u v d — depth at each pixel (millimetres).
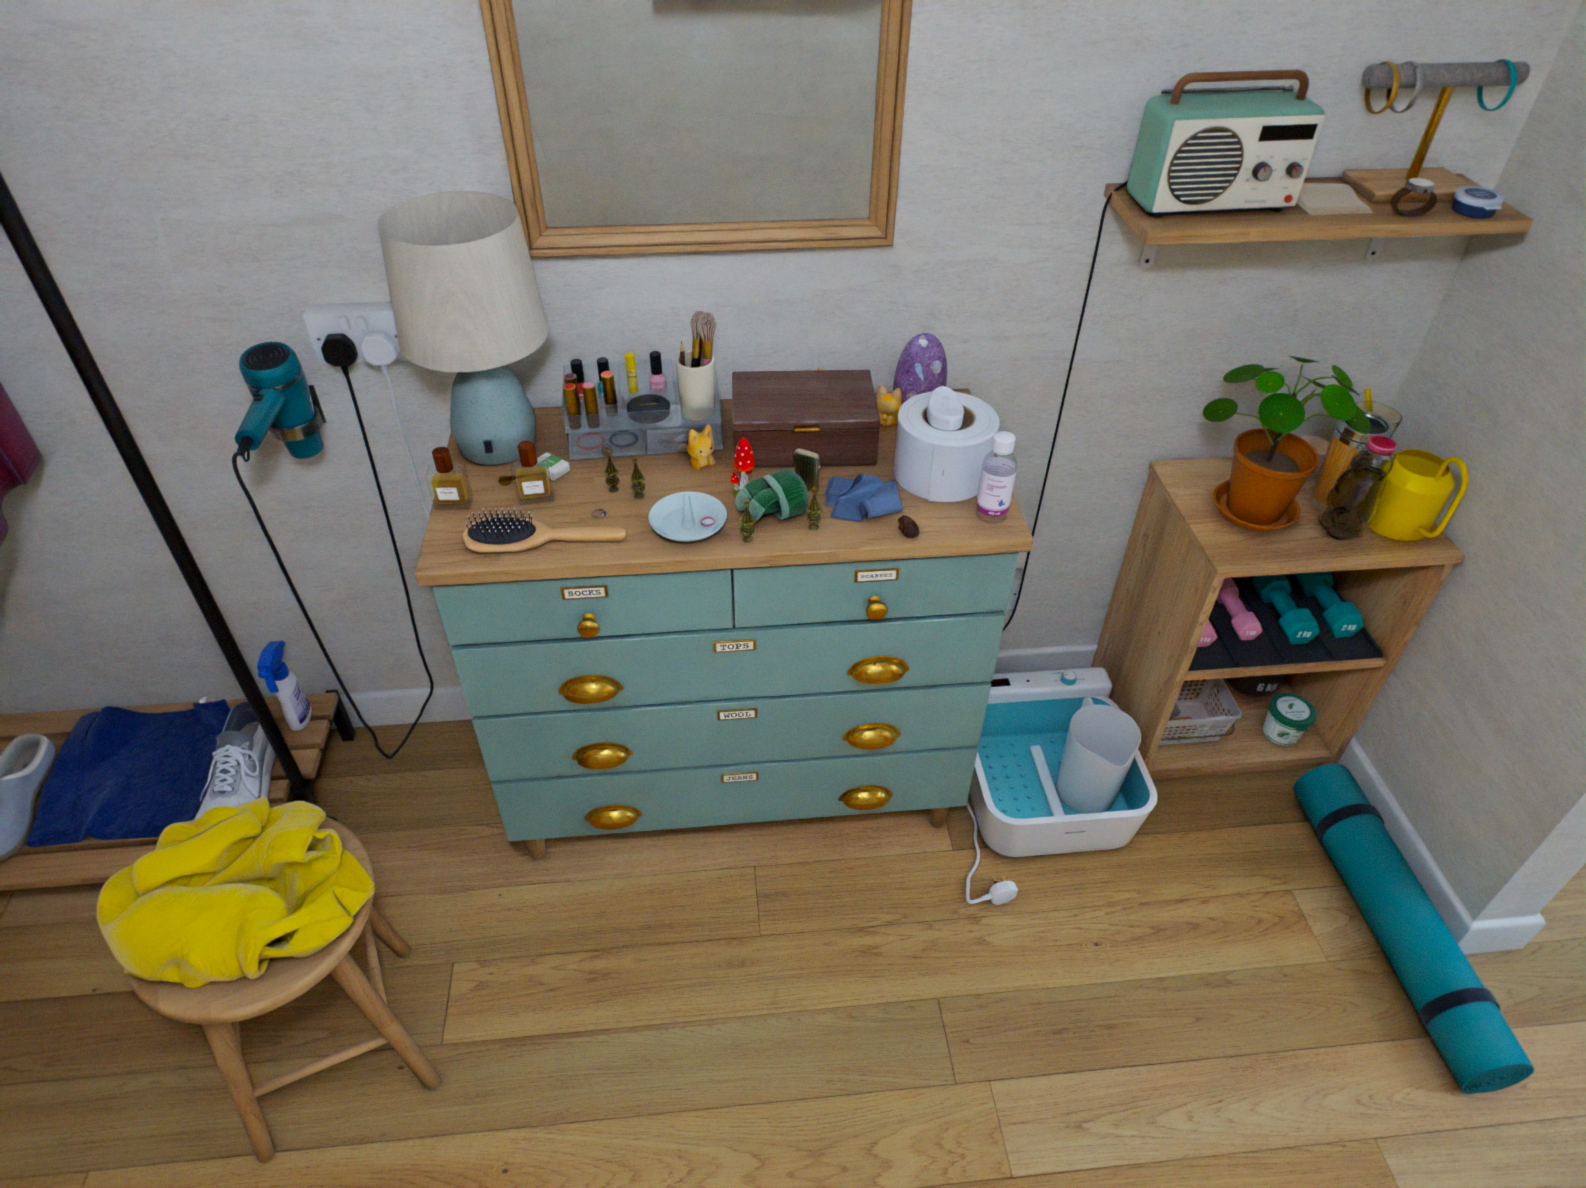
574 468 1651
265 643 2114
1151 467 1994
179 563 1586
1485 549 1778
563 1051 1765
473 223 1544
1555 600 1637
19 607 1988
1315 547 1809
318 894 1456
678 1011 1819
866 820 2120
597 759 1758
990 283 1736
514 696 1665
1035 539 2135
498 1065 1746
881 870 2034
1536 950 1923
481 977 1861
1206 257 1744
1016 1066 1754
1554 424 1619
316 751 2034
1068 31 1482
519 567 1472
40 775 1956
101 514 1866
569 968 1876
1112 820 1972
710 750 1807
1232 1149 1661
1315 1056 1773
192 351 1674
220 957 1324
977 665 1727
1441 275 1812
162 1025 1790
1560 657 1634
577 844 2070
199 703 2026
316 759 2022
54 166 1467
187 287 1603
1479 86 1564
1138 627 2111
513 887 1997
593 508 1574
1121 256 1727
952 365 1835
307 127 1466
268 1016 1804
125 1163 1627
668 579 1530
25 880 1815
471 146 1506
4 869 1831
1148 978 1875
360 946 1903
